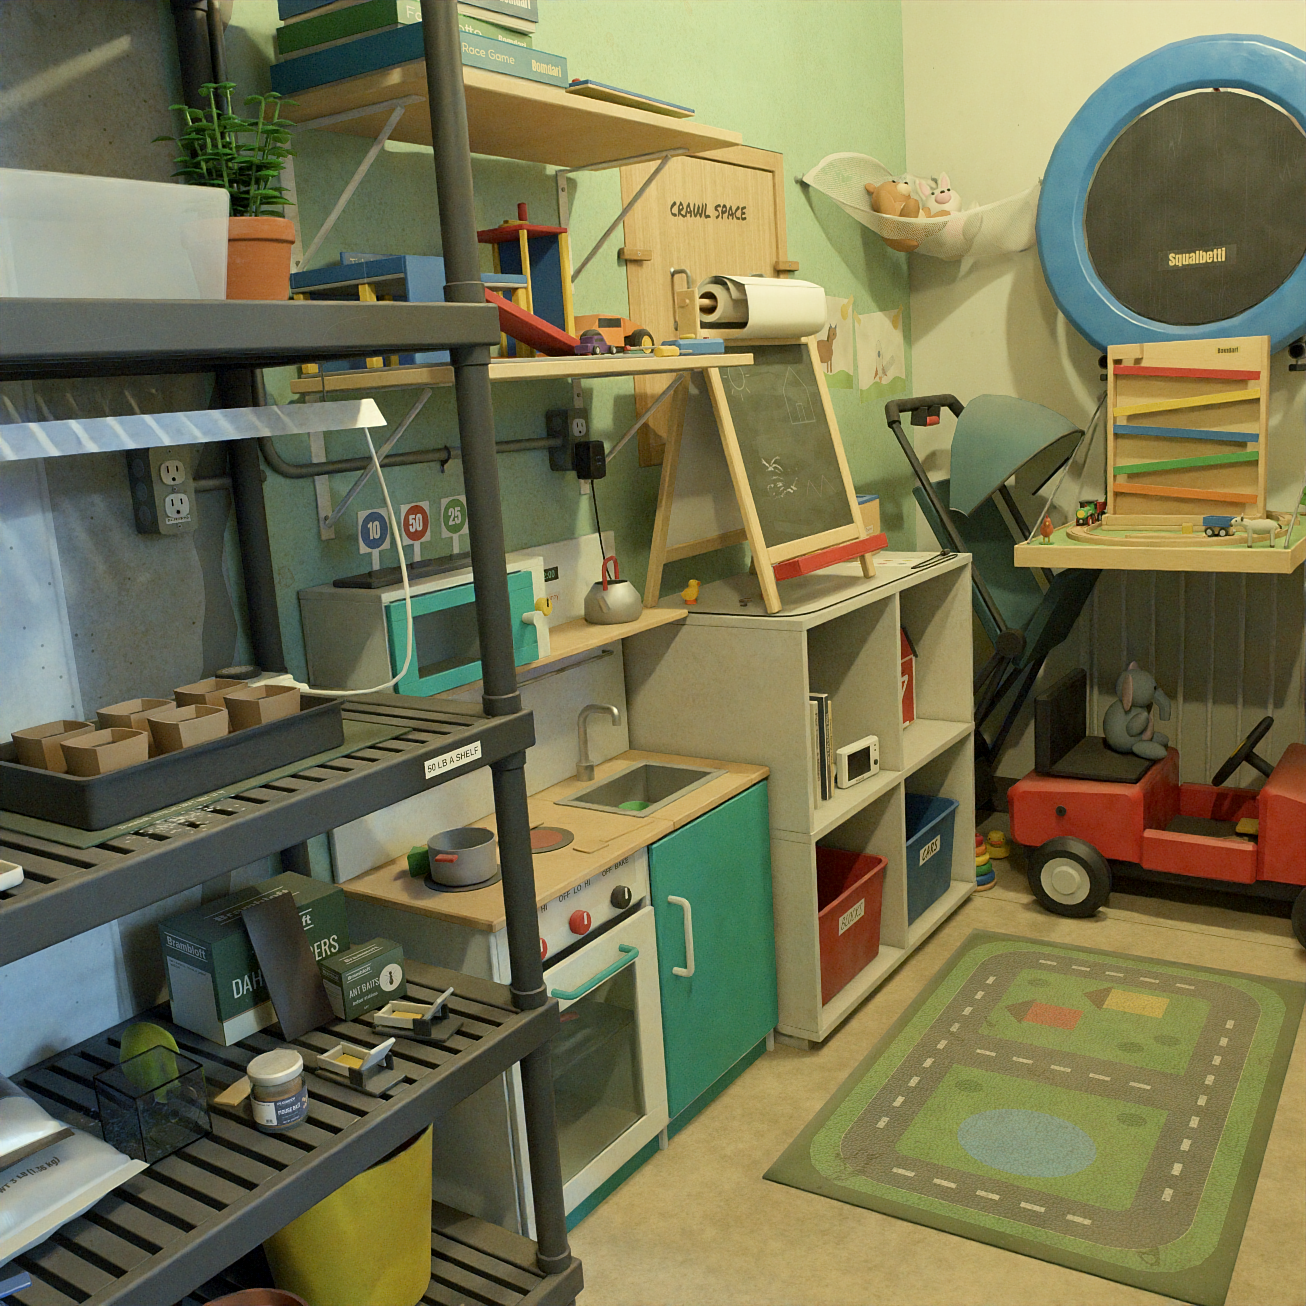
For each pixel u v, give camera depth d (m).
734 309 2.267
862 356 3.164
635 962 1.949
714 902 2.129
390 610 1.668
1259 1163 1.924
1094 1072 2.206
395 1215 1.501
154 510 1.521
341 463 1.791
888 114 3.209
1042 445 2.825
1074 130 2.848
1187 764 3.228
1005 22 3.104
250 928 1.494
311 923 1.572
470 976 1.632
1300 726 3.010
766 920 2.282
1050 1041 2.317
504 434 2.094
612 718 2.183
